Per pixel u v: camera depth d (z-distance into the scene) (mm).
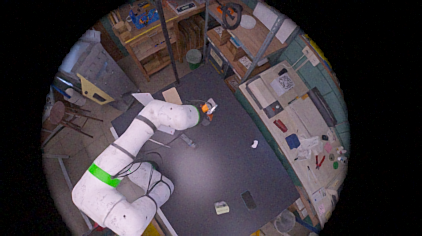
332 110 1048
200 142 1061
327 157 1094
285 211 1494
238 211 995
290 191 1006
